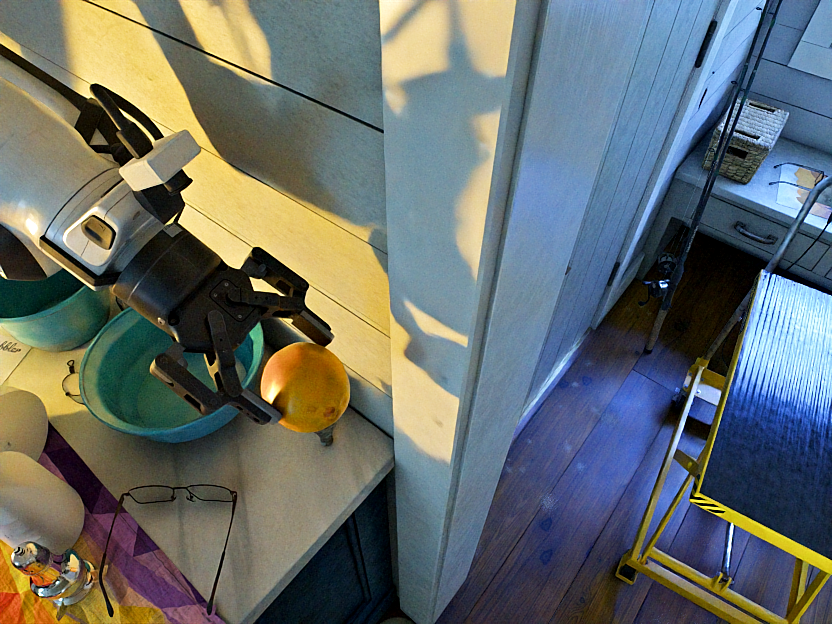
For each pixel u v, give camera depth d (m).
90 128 0.465
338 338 0.658
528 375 0.687
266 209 0.576
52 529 0.589
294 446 0.726
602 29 0.322
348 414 0.759
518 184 0.338
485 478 0.831
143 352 0.789
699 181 1.801
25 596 0.596
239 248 0.690
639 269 2.200
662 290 1.844
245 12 0.403
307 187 0.496
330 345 0.687
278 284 0.488
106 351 0.728
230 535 0.648
